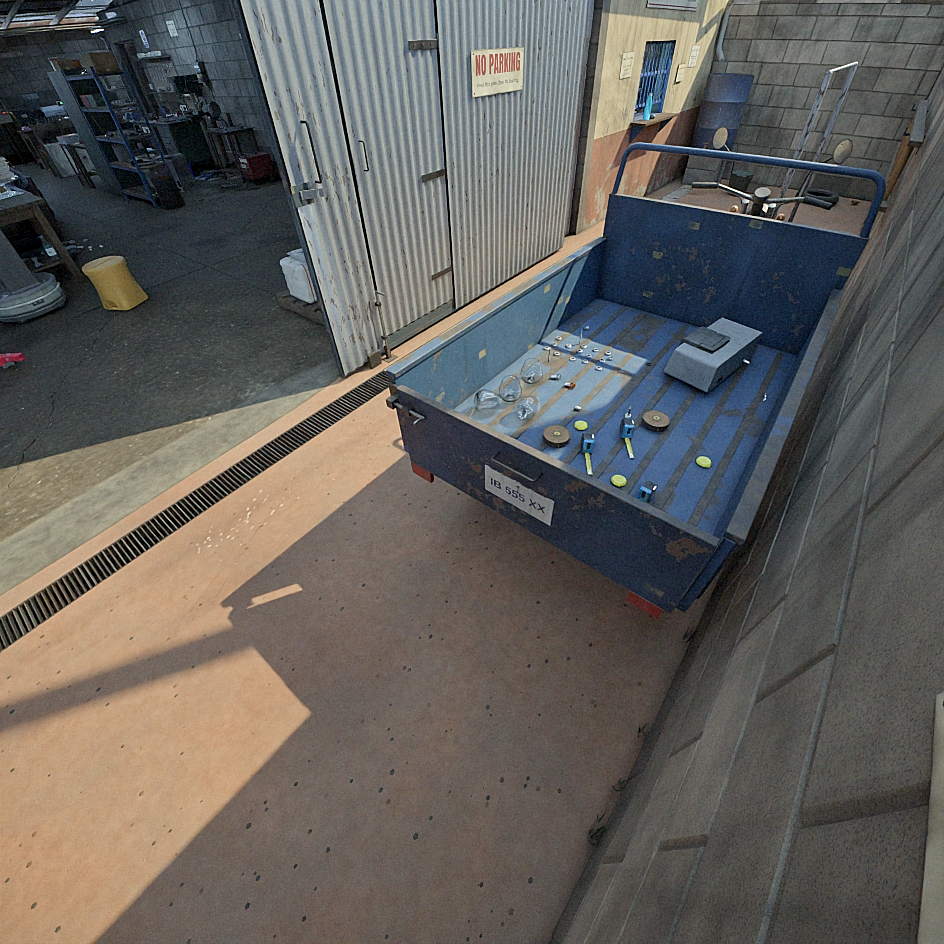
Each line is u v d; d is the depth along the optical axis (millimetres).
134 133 6343
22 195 4182
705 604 1780
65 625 1805
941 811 250
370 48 2150
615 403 1740
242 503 2258
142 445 2615
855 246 1597
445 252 3237
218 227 5691
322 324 3612
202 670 1661
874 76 4972
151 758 1452
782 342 1952
